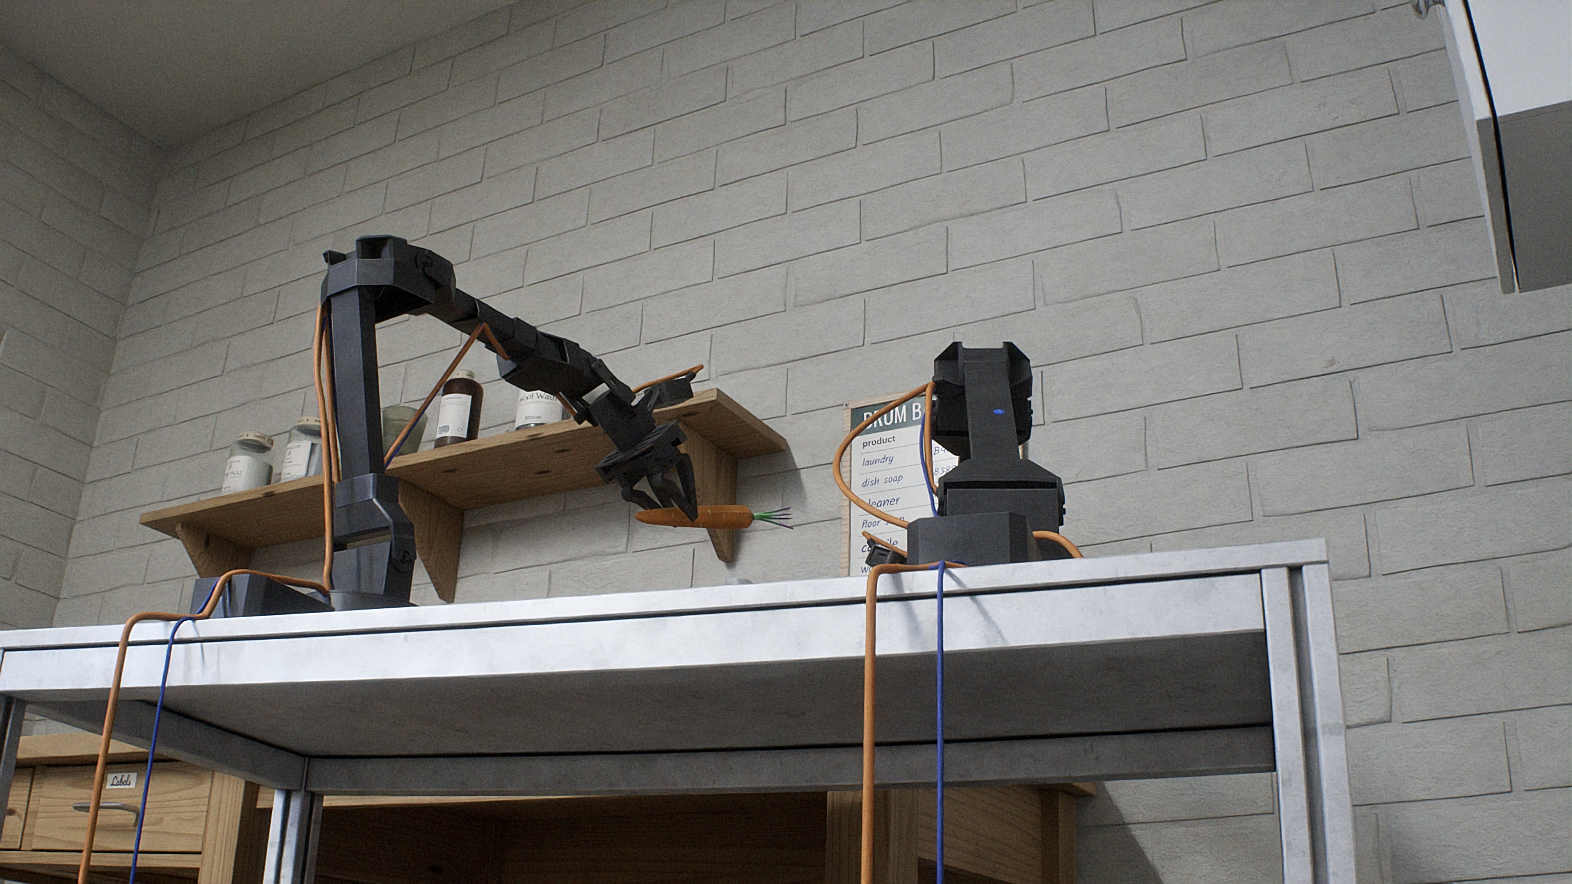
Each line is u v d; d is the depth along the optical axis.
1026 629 0.856
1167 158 2.184
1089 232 2.207
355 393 1.354
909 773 1.294
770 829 2.035
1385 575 1.796
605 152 2.835
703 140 2.708
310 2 3.194
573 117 2.925
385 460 1.410
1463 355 1.844
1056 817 1.808
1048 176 2.284
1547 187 1.306
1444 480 1.796
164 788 1.904
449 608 1.000
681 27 2.862
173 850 1.851
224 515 2.741
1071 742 1.255
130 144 3.652
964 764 1.280
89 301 3.464
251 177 3.476
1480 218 1.897
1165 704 1.145
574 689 1.160
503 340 1.556
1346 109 2.057
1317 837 0.757
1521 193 1.319
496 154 3.007
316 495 2.615
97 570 3.211
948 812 1.552
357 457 1.345
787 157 2.581
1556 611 1.666
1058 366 2.154
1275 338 1.988
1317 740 0.777
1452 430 1.813
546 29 3.086
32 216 3.346
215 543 2.851
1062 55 2.358
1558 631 1.660
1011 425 1.256
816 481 2.293
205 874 1.800
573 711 1.238
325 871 1.949
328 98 3.429
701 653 0.923
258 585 1.139
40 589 3.210
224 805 1.827
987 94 2.406
